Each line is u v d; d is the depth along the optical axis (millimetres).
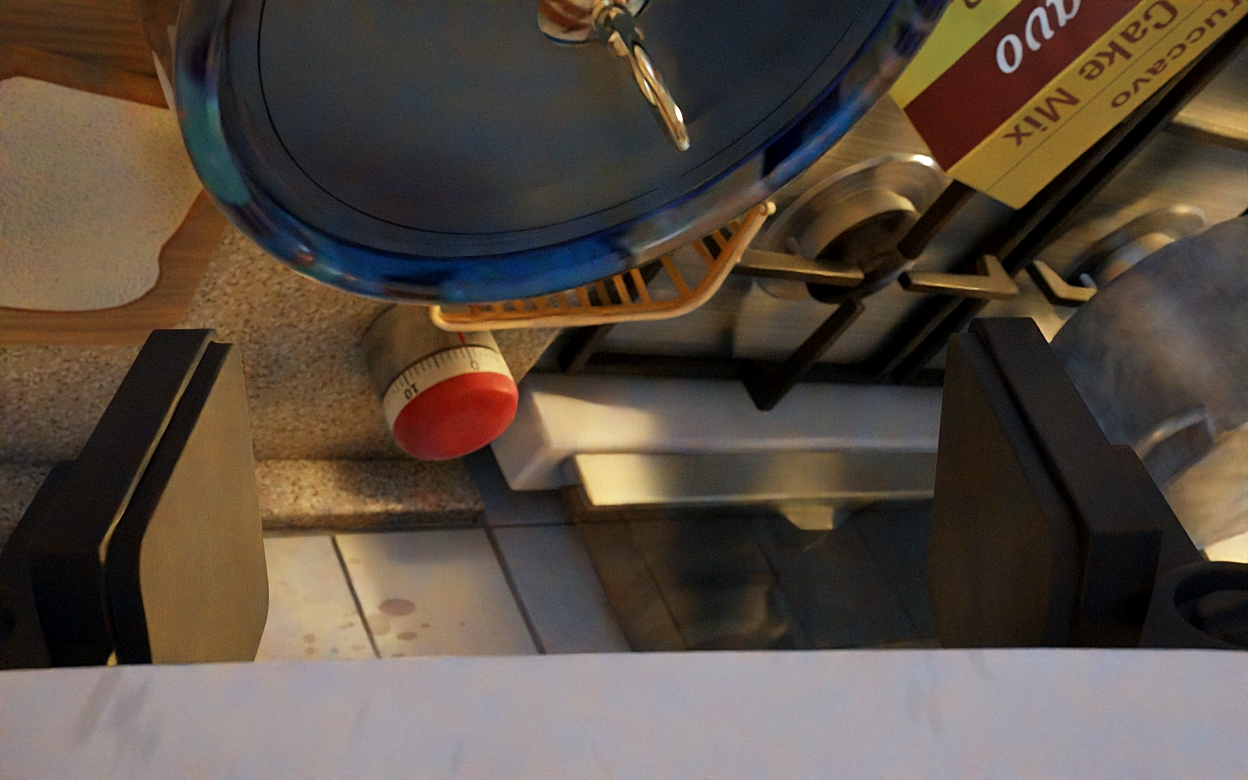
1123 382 988
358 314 761
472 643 835
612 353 909
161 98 562
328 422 824
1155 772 72
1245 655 80
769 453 977
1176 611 108
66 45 542
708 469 933
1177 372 965
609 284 855
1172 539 127
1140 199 1030
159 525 119
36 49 537
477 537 887
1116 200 1017
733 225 692
